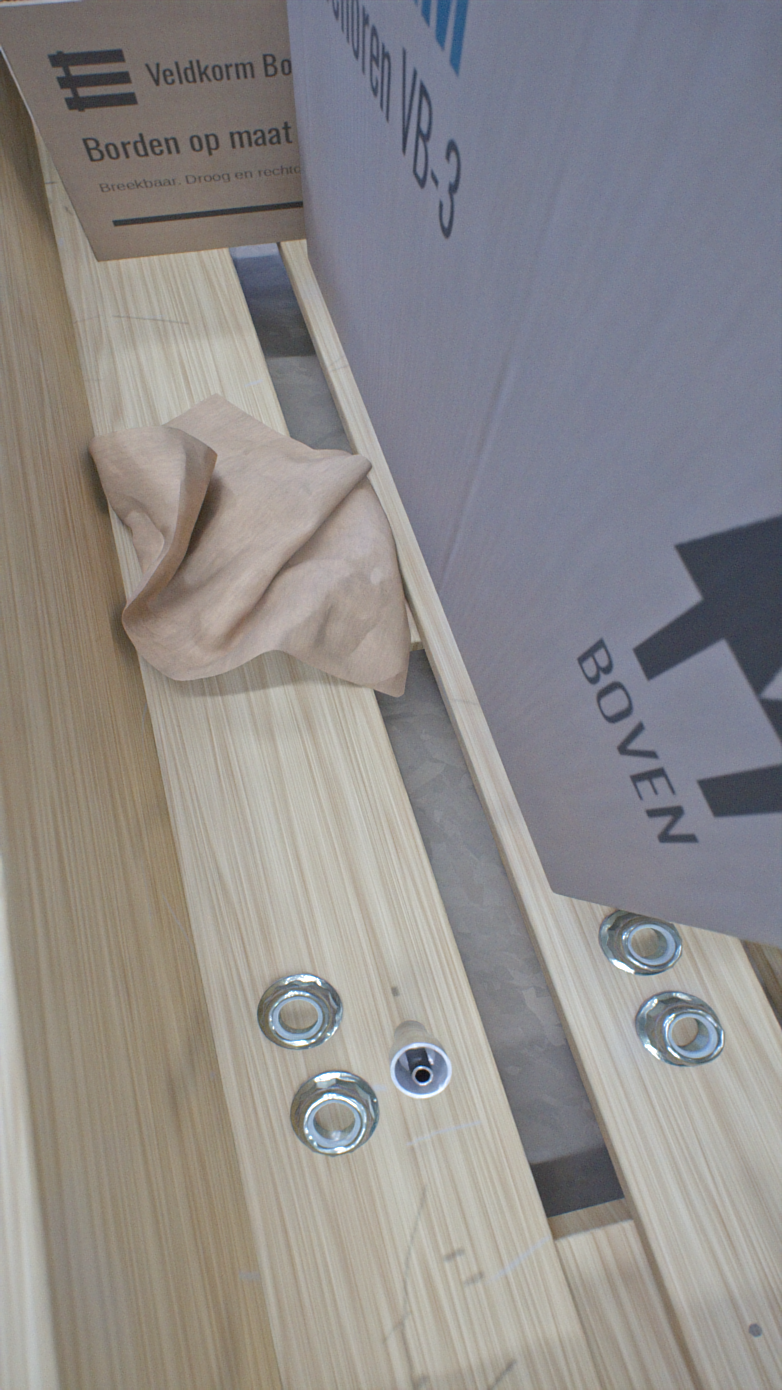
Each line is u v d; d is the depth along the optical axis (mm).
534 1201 317
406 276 306
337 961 352
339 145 353
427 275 279
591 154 152
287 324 706
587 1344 300
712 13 111
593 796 264
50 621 278
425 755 539
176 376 495
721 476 140
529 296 199
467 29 190
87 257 537
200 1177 265
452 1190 317
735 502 138
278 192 508
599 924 363
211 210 512
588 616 222
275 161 485
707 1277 308
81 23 387
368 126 298
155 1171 226
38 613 267
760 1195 320
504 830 380
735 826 173
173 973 304
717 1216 317
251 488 425
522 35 165
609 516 190
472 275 235
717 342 131
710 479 144
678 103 123
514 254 200
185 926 344
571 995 350
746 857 172
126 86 422
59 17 383
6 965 176
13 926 182
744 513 137
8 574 249
